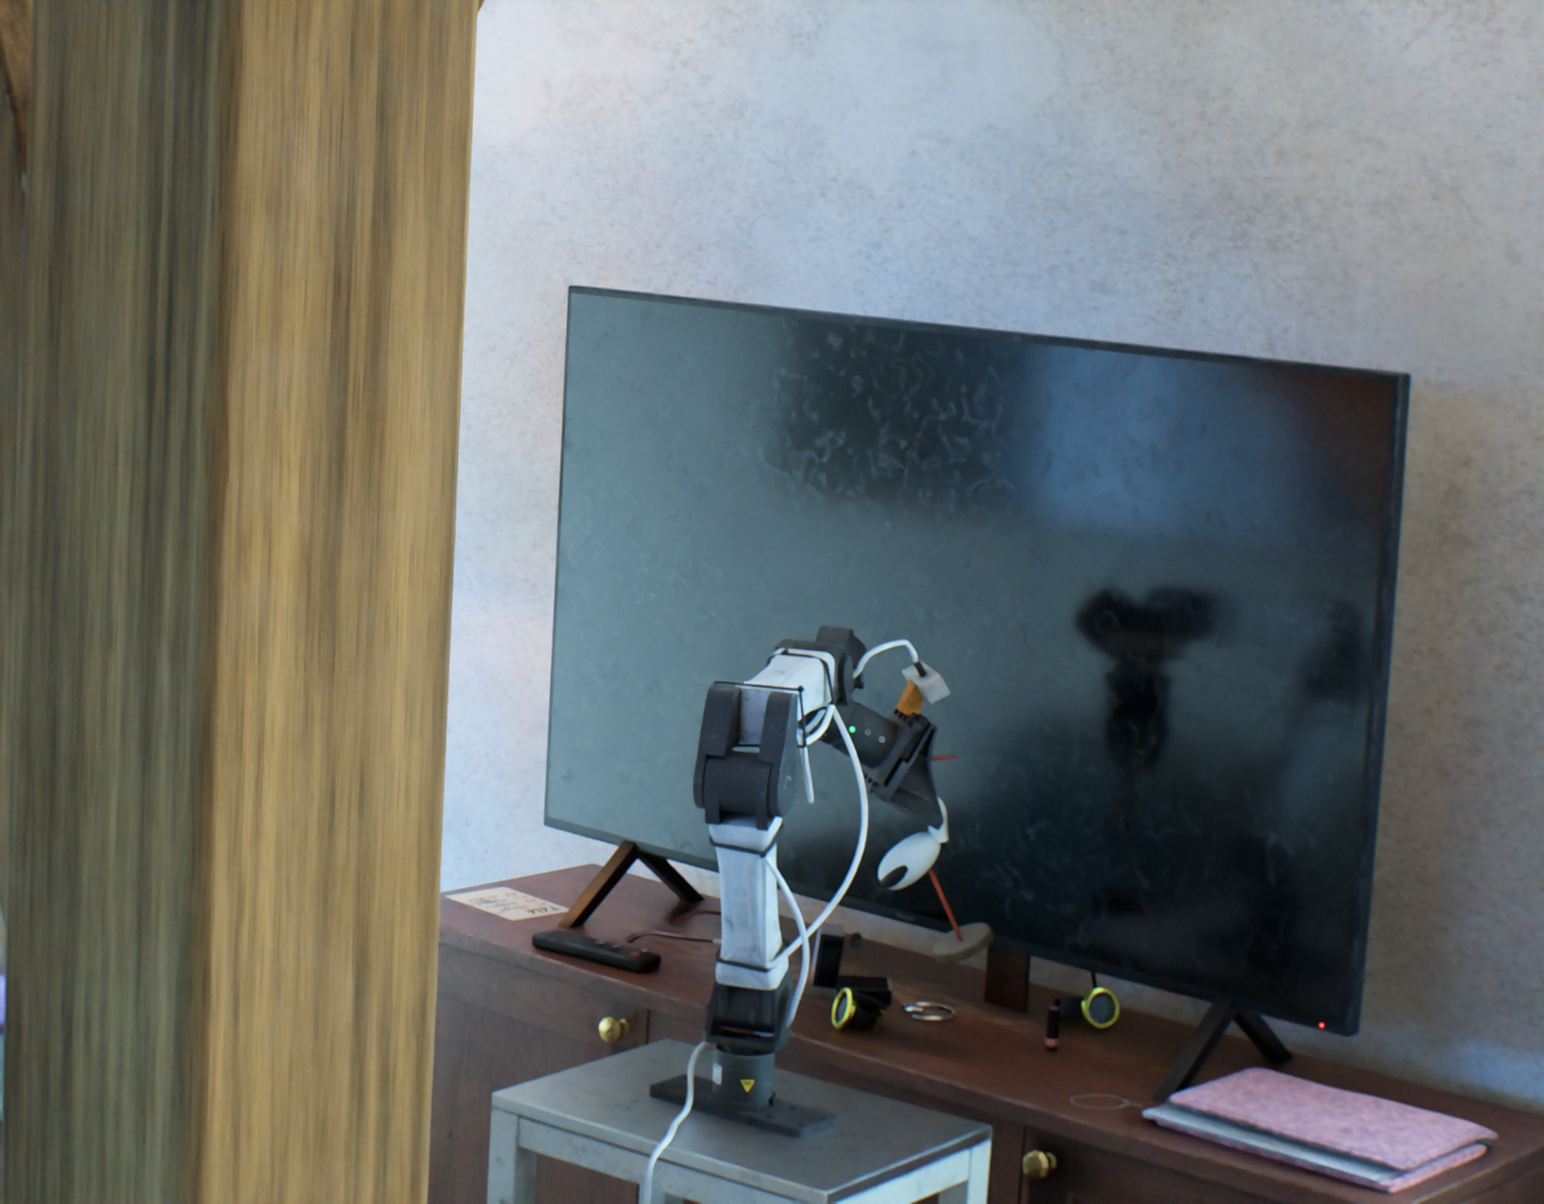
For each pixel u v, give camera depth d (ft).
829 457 12.788
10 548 6.114
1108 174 13.100
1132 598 11.733
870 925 14.067
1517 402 11.748
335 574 5.690
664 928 13.410
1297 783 11.217
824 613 12.817
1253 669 11.351
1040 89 13.344
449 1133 13.446
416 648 5.836
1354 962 11.048
